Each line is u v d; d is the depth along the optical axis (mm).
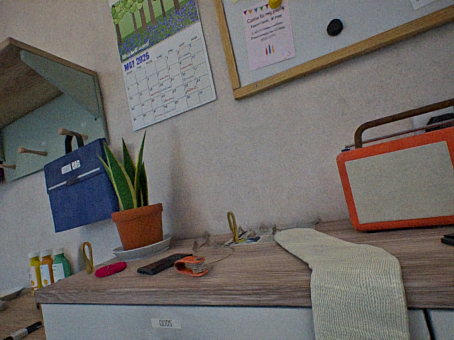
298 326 248
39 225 945
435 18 414
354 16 470
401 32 434
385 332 204
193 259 346
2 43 580
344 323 218
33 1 922
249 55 559
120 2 727
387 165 341
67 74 691
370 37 454
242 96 565
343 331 218
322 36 494
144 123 705
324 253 298
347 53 470
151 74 691
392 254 272
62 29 856
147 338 334
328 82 505
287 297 248
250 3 555
